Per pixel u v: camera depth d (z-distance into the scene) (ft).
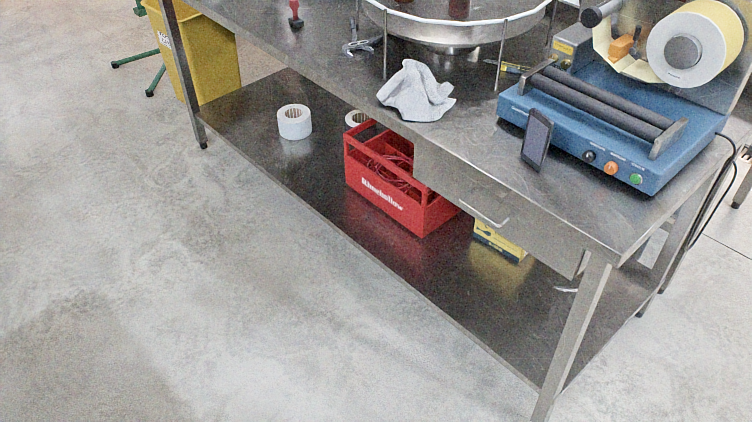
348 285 7.128
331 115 8.566
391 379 6.215
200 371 6.288
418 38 4.946
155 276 7.237
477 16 5.236
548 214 4.049
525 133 4.305
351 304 6.923
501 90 5.132
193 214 8.024
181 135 9.318
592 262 4.101
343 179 7.540
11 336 6.612
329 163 7.773
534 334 5.840
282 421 5.881
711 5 3.990
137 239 7.688
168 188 8.409
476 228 6.700
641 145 4.164
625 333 6.623
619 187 4.212
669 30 4.086
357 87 5.172
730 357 6.398
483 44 4.898
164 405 6.008
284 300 6.967
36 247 7.590
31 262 7.405
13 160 8.874
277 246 7.593
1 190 8.386
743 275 7.228
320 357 6.409
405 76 4.839
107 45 11.421
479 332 5.858
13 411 5.964
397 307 6.890
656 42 4.194
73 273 7.274
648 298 6.209
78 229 7.822
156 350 6.477
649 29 4.523
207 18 8.772
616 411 5.950
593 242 3.868
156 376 6.246
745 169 8.685
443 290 6.240
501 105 4.688
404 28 5.075
